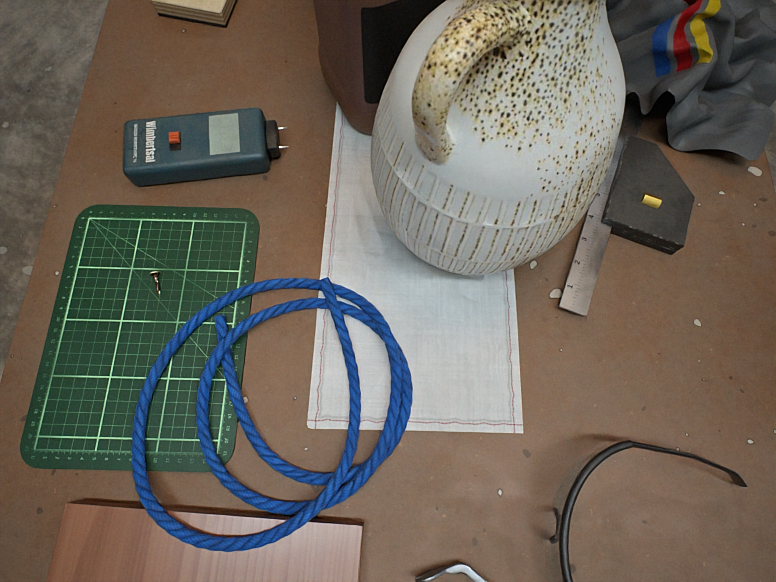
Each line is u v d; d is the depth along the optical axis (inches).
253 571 13.86
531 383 16.40
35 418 15.68
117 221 17.91
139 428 15.27
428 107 8.70
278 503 14.80
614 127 10.69
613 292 17.46
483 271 14.29
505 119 9.69
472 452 15.67
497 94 9.48
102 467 15.25
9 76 61.01
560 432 15.91
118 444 15.47
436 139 9.59
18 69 61.37
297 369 16.42
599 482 15.45
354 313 16.65
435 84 8.31
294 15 21.25
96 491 15.13
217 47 20.64
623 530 15.02
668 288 17.54
